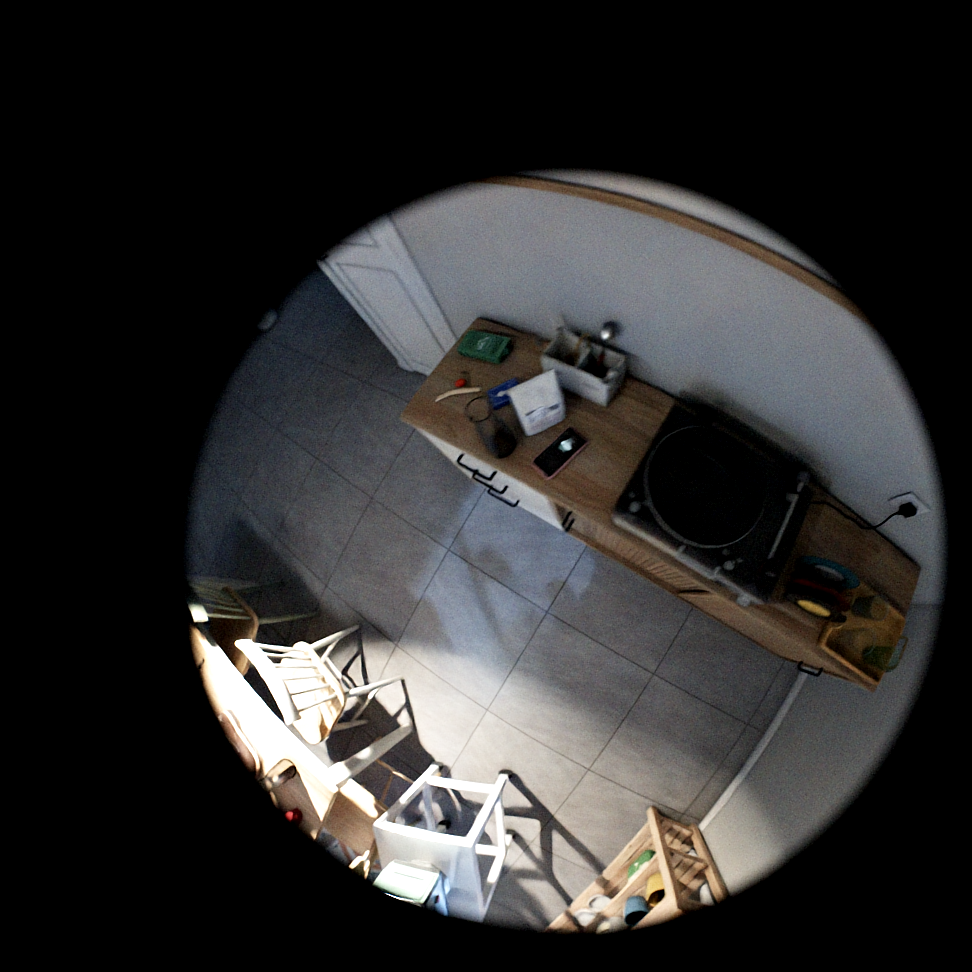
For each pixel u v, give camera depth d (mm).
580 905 1341
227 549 1875
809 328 458
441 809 1564
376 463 1823
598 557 1662
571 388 904
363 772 1619
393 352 1685
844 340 430
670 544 756
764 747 1424
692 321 616
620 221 460
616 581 1642
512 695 1616
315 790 890
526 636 1644
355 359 1946
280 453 1914
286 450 1911
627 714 1564
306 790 892
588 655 1612
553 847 1494
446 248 714
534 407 788
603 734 1559
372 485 1808
